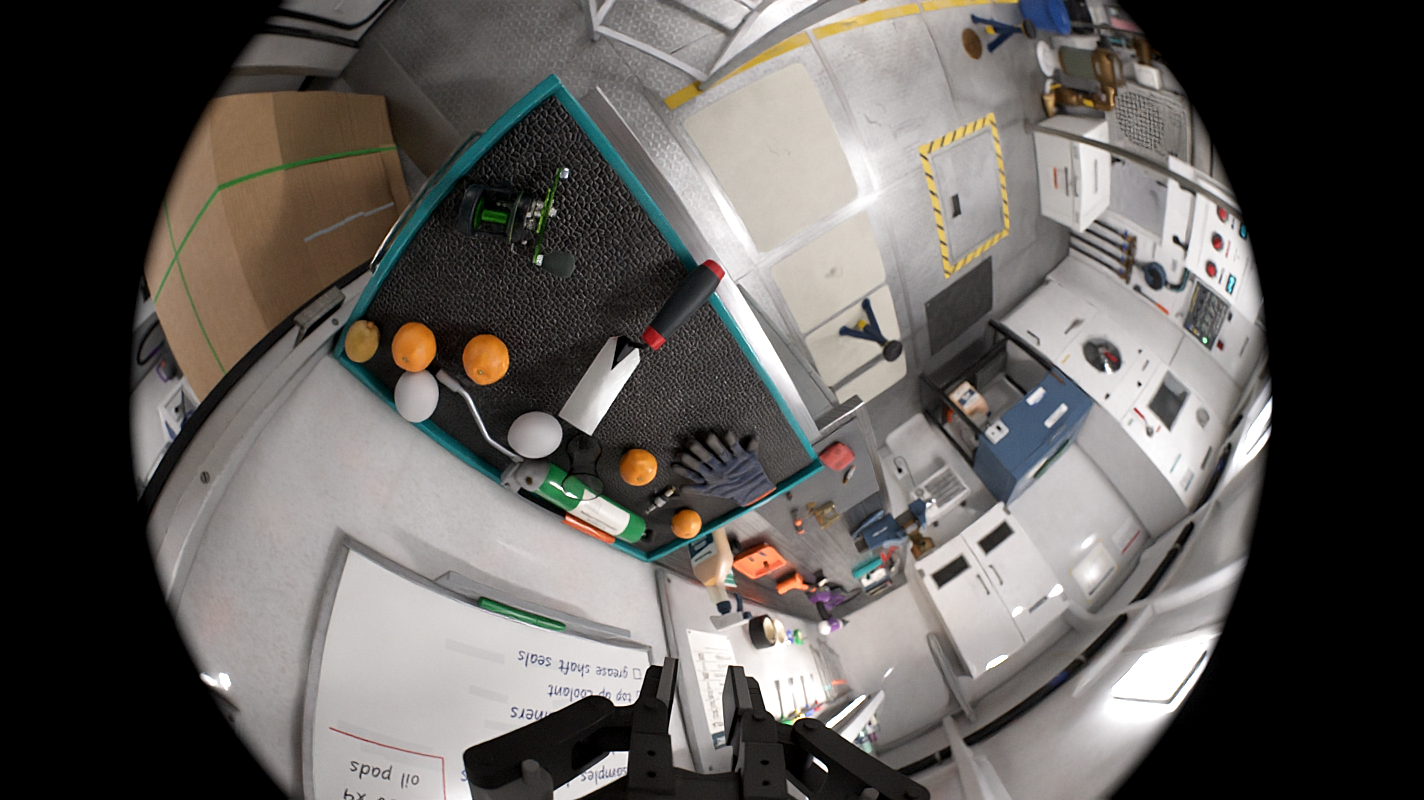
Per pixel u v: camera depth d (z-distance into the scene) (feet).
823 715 3.169
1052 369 4.839
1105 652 1.412
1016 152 3.906
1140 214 4.407
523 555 1.583
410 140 2.530
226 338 0.944
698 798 0.174
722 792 0.183
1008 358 6.630
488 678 0.952
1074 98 2.471
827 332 5.646
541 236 0.990
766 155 3.753
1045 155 3.695
